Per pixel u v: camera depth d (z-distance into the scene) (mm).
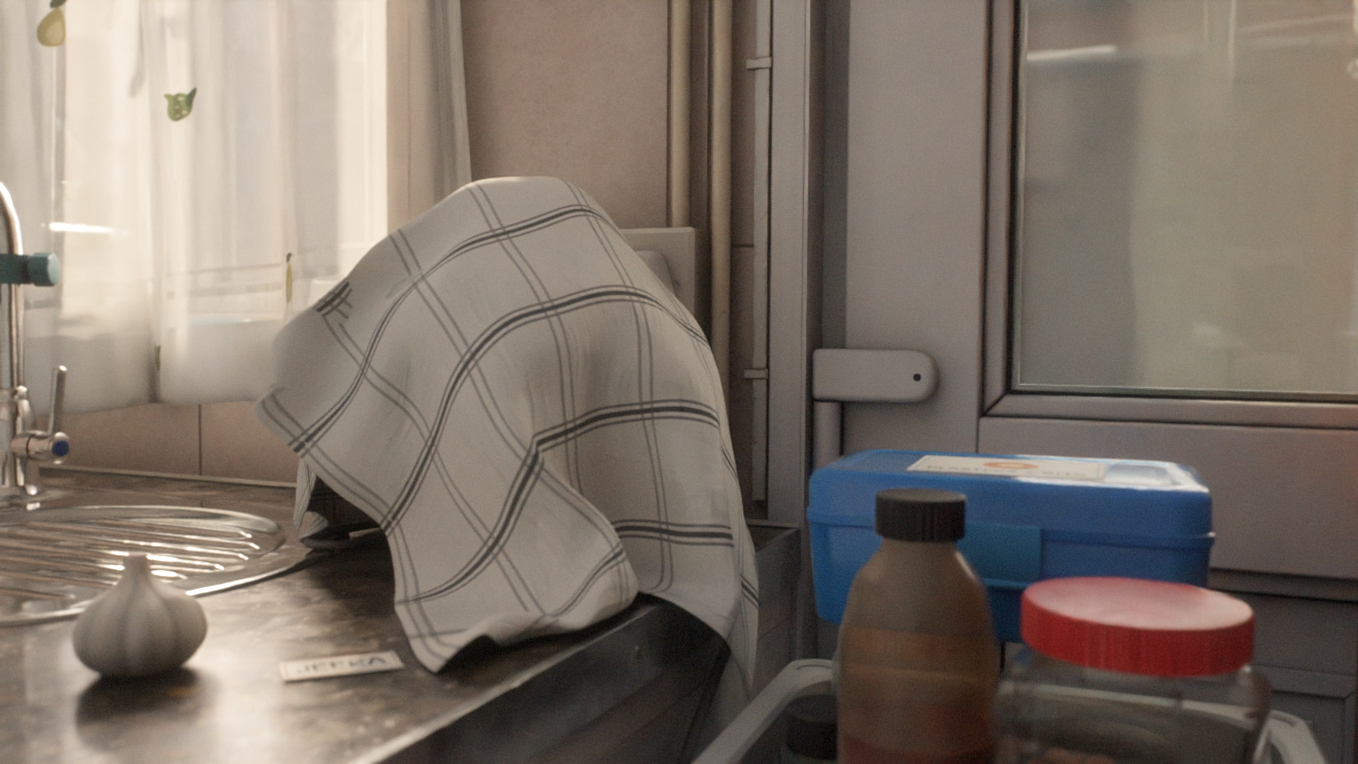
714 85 885
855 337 896
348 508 841
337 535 836
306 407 694
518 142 982
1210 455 801
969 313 861
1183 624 441
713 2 907
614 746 615
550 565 632
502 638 550
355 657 540
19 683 504
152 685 502
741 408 913
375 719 461
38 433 991
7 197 997
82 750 426
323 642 571
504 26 982
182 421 1147
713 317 893
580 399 670
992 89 859
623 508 698
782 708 677
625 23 938
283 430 689
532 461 624
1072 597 483
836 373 879
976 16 849
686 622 684
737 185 905
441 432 667
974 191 855
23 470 1001
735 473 746
